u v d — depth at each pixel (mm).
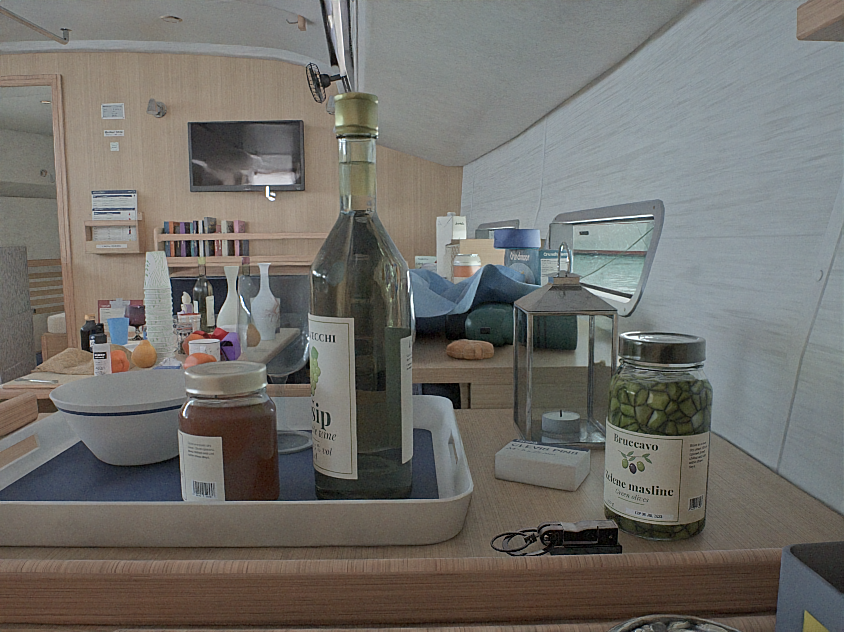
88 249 3138
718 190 801
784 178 656
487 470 581
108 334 3172
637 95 1139
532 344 617
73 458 600
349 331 457
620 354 452
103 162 3179
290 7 2365
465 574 341
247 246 3183
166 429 564
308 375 3323
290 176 3110
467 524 471
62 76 3127
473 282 935
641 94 1119
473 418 749
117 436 549
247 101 3158
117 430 545
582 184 1454
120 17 2680
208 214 3219
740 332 668
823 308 545
